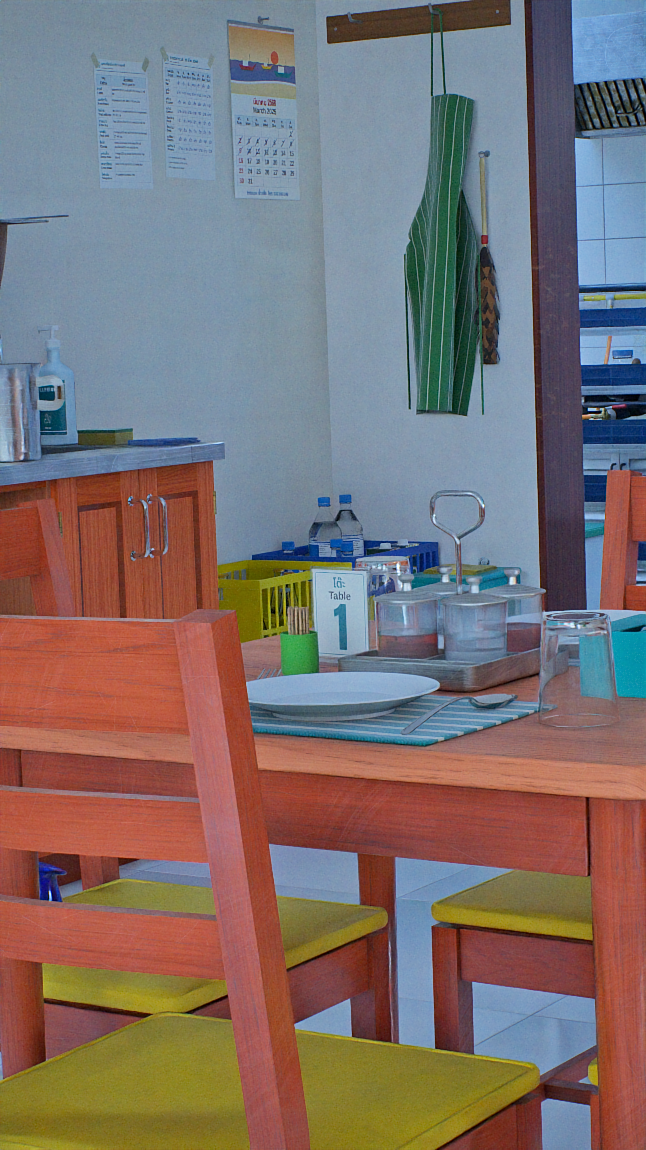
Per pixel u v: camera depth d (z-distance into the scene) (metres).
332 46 6.592
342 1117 2.033
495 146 6.368
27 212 5.624
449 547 6.568
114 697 1.797
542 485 6.394
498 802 2.065
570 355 6.494
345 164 6.610
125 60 5.915
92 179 5.821
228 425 6.316
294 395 6.570
